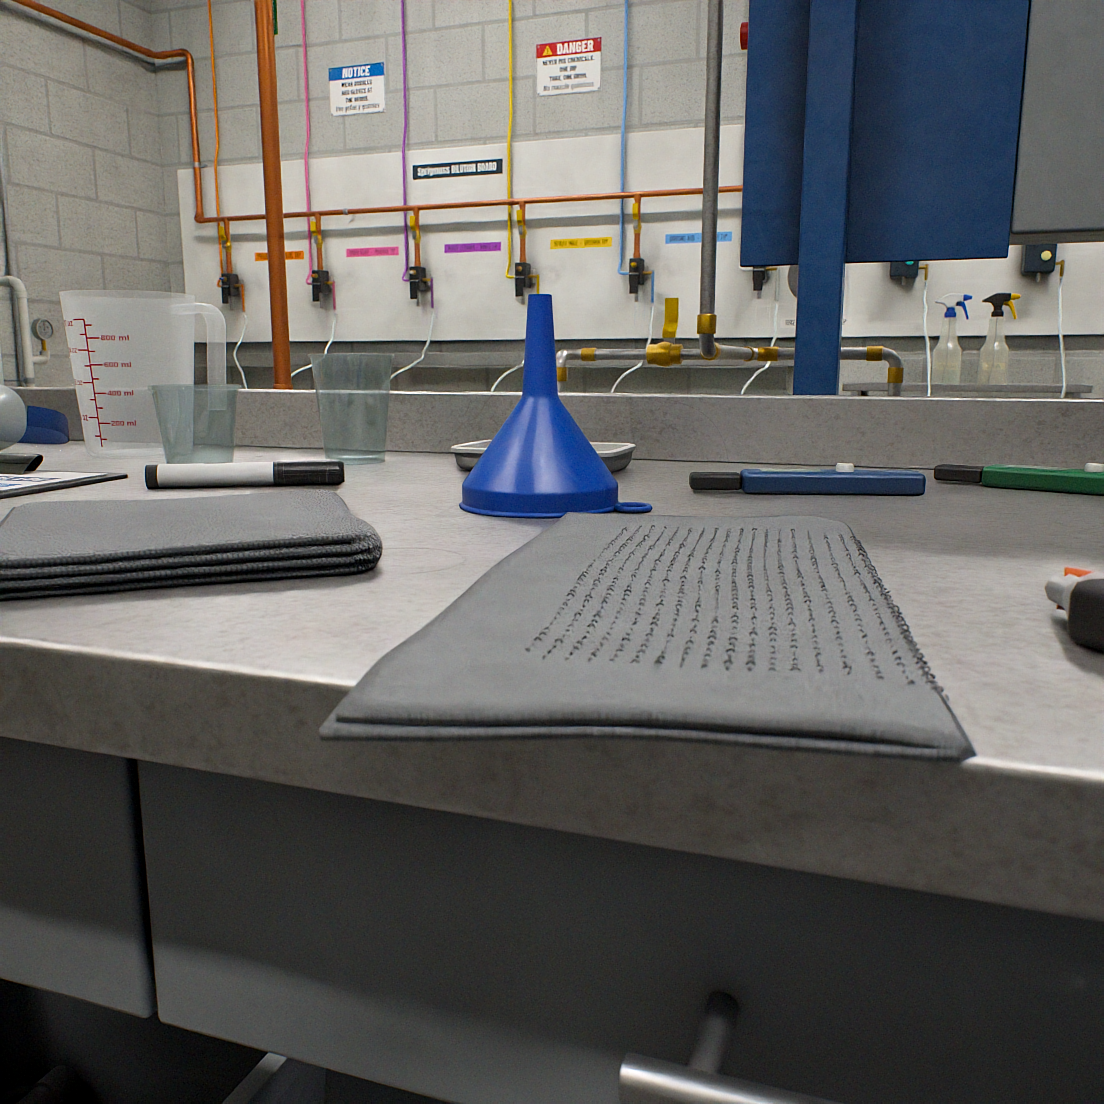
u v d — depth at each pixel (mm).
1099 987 248
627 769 243
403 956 321
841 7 837
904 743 211
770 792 232
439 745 261
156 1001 371
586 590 344
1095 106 822
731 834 237
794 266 1272
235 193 4021
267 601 354
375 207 3756
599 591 344
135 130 3996
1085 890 211
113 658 295
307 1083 870
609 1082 303
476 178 3663
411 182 3753
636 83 3435
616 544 432
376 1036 331
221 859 340
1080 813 209
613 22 3425
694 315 3481
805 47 889
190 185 4087
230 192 4029
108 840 357
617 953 294
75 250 3745
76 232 3744
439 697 238
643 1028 295
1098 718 238
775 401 831
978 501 614
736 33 3297
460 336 3798
